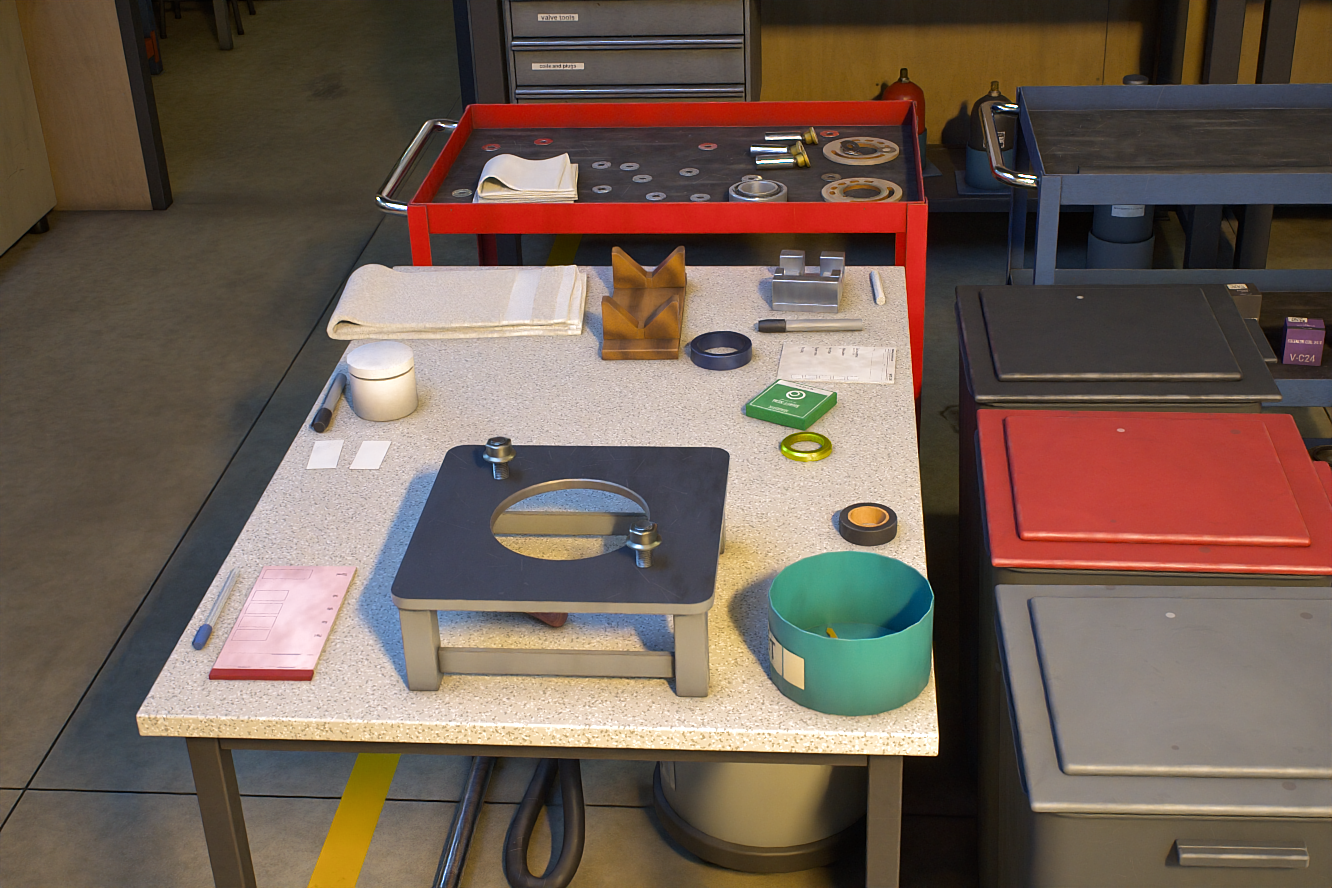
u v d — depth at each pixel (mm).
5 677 3155
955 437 3809
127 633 3264
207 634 1794
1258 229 4275
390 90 6185
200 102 6144
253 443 3904
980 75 4814
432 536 1747
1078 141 2982
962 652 2896
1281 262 4574
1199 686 1810
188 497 3703
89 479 3787
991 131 2936
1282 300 3217
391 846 2722
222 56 6644
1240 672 1828
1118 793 1687
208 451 3879
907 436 2126
